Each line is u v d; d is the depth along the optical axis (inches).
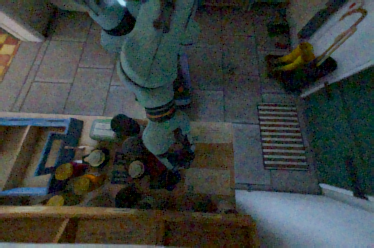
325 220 31.87
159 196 25.52
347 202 45.33
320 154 54.90
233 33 75.48
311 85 59.28
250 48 72.66
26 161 26.22
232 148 28.13
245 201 40.13
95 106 62.70
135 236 15.33
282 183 54.12
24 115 29.80
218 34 75.17
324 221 31.32
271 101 64.07
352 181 43.97
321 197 49.96
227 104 63.46
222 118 61.55
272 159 56.42
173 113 10.64
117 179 26.14
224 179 26.36
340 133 47.57
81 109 62.25
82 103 63.08
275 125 60.53
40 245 6.57
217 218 15.08
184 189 25.84
